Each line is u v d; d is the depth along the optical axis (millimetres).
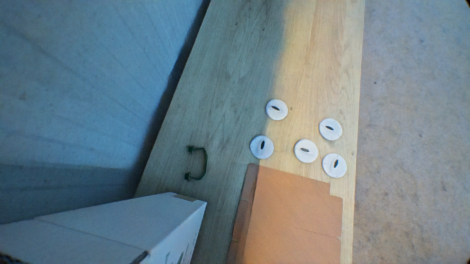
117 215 184
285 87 531
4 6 185
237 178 455
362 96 748
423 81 771
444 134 703
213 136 486
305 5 627
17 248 97
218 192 444
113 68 343
